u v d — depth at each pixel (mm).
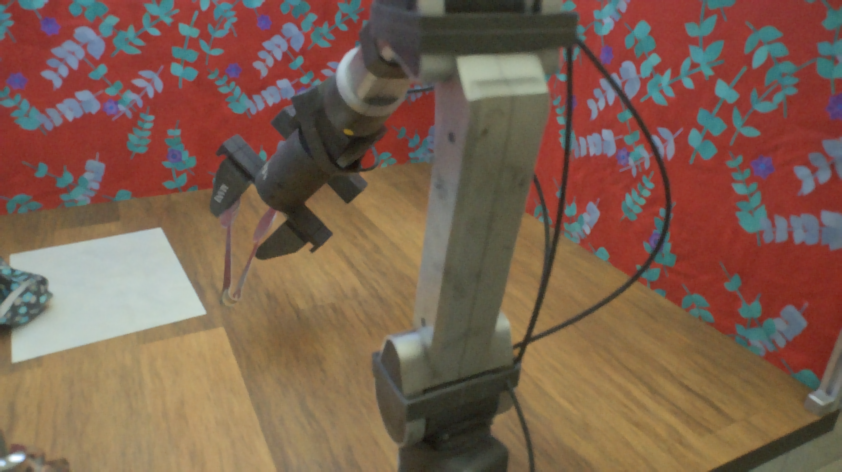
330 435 594
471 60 326
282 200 632
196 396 638
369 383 666
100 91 1027
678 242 818
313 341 734
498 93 320
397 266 914
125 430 590
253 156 660
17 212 1042
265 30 1109
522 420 444
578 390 667
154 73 1054
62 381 652
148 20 1019
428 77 324
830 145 623
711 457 584
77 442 574
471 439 468
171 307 791
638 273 428
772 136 677
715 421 630
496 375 447
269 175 623
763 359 731
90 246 939
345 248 963
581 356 724
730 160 728
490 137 329
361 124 515
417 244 984
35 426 591
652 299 851
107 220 1028
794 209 668
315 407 629
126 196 1112
